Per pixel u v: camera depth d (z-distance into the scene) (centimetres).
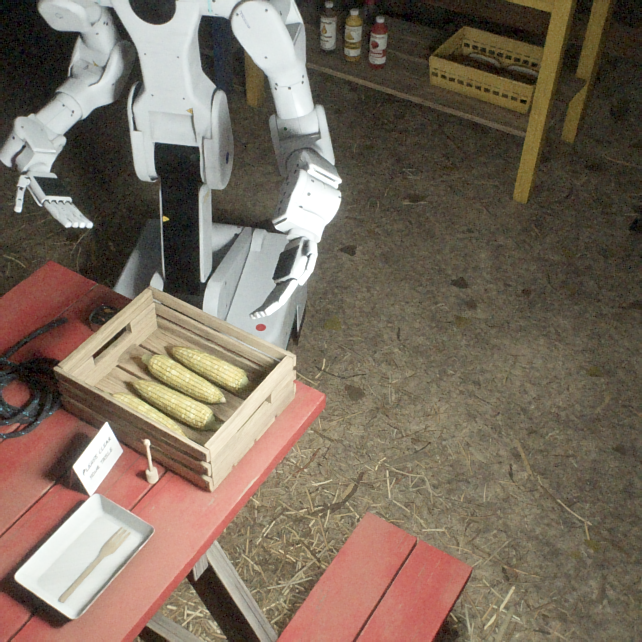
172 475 161.7
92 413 166.9
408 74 362.1
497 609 225.6
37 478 160.9
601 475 255.9
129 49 214.8
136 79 416.3
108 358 175.8
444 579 181.7
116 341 177.9
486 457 260.1
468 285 314.5
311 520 243.9
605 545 239.3
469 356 289.5
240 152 373.3
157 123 210.8
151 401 169.6
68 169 363.0
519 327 299.5
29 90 407.9
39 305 193.8
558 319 302.5
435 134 385.1
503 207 347.8
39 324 189.6
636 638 220.4
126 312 175.2
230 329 172.8
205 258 232.3
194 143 210.3
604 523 244.3
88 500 154.2
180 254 229.6
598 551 238.0
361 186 356.8
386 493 250.6
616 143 381.6
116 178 358.8
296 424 170.6
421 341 294.2
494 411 272.8
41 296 195.9
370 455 260.1
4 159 198.5
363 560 184.5
